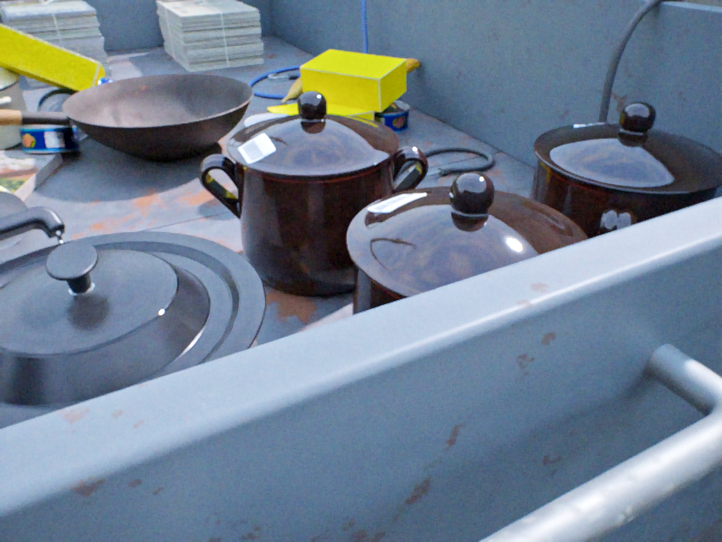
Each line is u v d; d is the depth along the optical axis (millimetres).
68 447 119
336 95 983
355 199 544
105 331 328
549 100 835
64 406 310
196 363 339
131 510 124
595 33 736
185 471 126
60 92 966
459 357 154
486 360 161
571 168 517
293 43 1670
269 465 139
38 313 340
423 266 366
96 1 1542
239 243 701
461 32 974
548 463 215
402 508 180
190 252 442
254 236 578
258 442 133
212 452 127
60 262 342
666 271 185
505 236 379
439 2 1007
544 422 197
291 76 1350
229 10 1419
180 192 826
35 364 313
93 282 365
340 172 515
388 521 180
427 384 153
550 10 791
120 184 849
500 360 165
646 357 210
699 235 195
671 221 203
